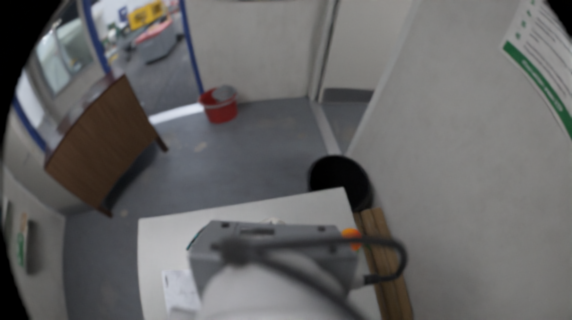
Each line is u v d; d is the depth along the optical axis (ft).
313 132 5.668
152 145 4.852
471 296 1.341
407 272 2.622
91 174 2.528
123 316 2.474
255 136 5.360
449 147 1.662
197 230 1.684
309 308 0.171
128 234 3.524
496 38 0.632
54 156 1.269
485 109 1.091
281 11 3.493
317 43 4.612
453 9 0.884
